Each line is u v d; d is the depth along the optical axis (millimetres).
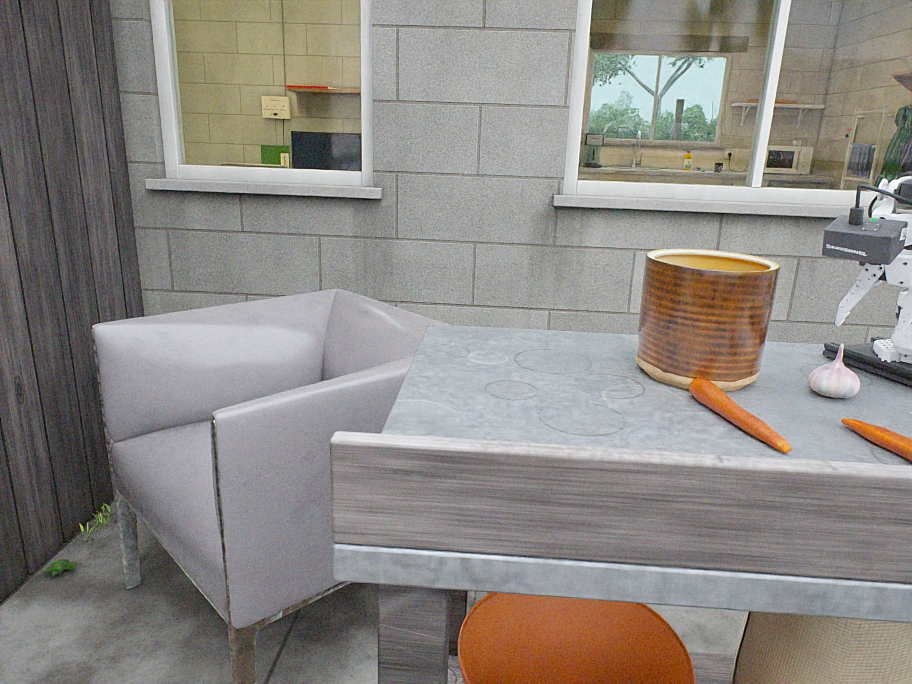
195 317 1665
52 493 1864
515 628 1079
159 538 1435
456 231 2138
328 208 2144
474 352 995
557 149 2042
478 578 520
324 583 1316
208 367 1638
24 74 1672
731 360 844
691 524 493
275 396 1159
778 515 486
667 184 2094
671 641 971
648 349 896
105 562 1855
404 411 775
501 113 2023
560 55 1964
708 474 480
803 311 2137
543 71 1980
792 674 855
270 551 1207
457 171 2082
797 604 507
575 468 486
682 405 822
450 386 857
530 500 497
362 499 506
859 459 695
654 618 1009
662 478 484
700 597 511
